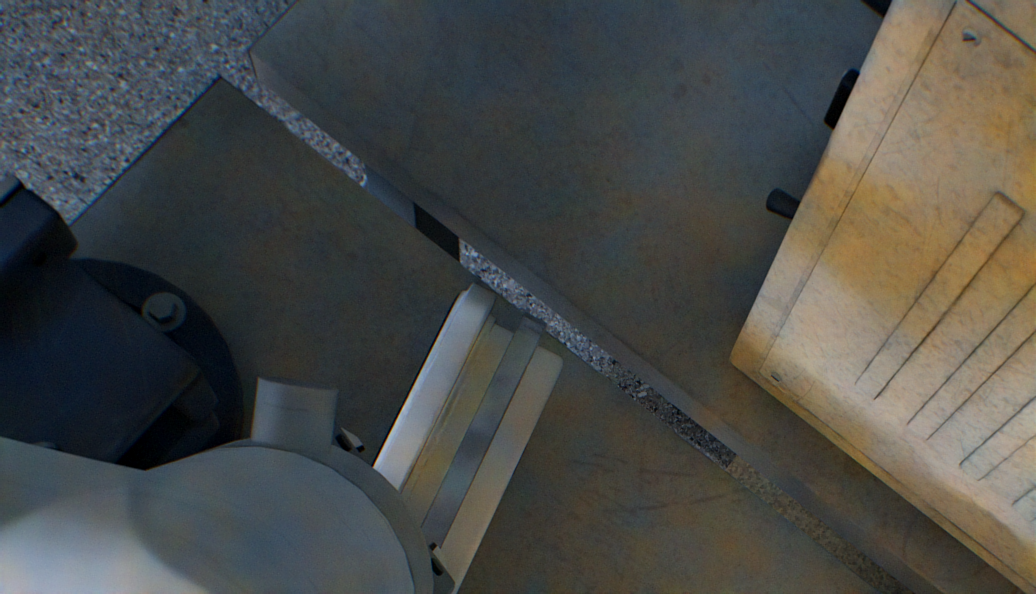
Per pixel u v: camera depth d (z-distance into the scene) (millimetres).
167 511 239
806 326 638
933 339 575
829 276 588
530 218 748
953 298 535
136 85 1686
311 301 723
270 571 242
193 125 735
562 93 765
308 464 322
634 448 729
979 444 623
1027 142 442
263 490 278
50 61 1678
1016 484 631
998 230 483
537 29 771
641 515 722
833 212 547
